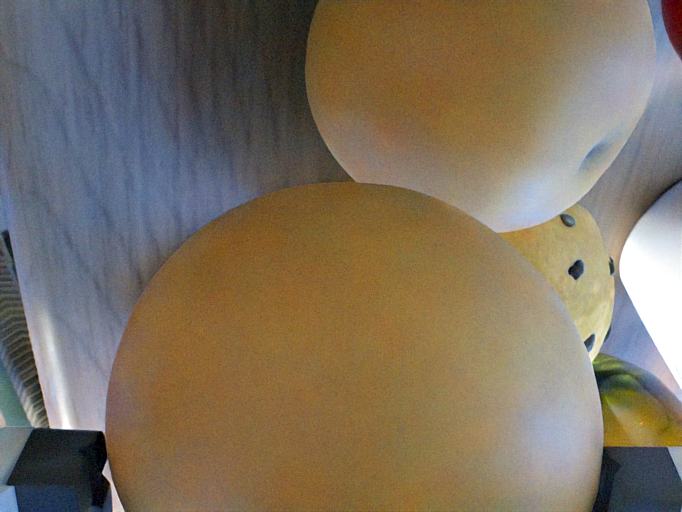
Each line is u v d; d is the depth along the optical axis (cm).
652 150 33.4
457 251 13.4
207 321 12.3
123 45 19.8
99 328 25.4
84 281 23.9
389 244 12.9
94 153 21.4
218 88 22.1
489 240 14.1
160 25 20.0
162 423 12.3
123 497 13.8
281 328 12.1
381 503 12.4
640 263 35.8
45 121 20.0
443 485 12.5
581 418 14.1
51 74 19.3
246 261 12.6
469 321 12.8
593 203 33.8
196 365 12.2
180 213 24.2
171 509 12.8
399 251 12.9
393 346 12.3
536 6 18.2
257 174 24.7
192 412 12.1
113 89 20.5
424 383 12.4
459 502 12.7
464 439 12.6
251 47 21.8
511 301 13.4
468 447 12.6
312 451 12.1
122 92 20.7
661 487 15.0
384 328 12.3
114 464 13.7
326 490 12.2
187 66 21.2
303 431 12.0
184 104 21.9
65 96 19.9
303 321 12.2
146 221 23.7
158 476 12.6
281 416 12.0
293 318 12.2
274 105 23.4
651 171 34.3
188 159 23.1
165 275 13.4
